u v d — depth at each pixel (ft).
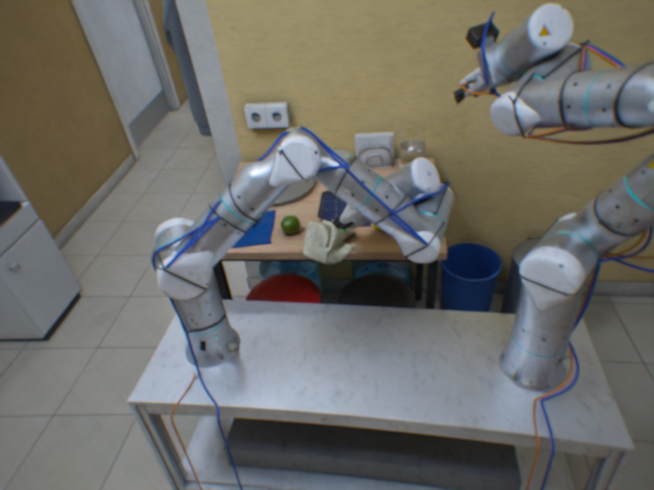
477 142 6.304
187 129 13.683
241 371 4.565
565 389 4.039
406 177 4.026
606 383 4.228
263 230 5.403
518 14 5.401
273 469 5.352
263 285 6.128
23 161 8.849
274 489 5.229
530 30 3.571
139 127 12.964
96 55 10.909
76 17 10.414
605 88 3.039
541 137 3.639
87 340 7.733
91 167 10.635
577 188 6.599
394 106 6.101
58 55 9.823
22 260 7.228
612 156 6.295
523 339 3.994
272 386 4.406
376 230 5.261
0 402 7.004
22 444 6.471
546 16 3.568
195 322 4.334
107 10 11.838
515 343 4.116
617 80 2.994
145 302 8.292
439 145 6.370
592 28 5.445
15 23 8.868
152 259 3.916
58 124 9.715
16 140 8.722
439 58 5.718
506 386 4.245
